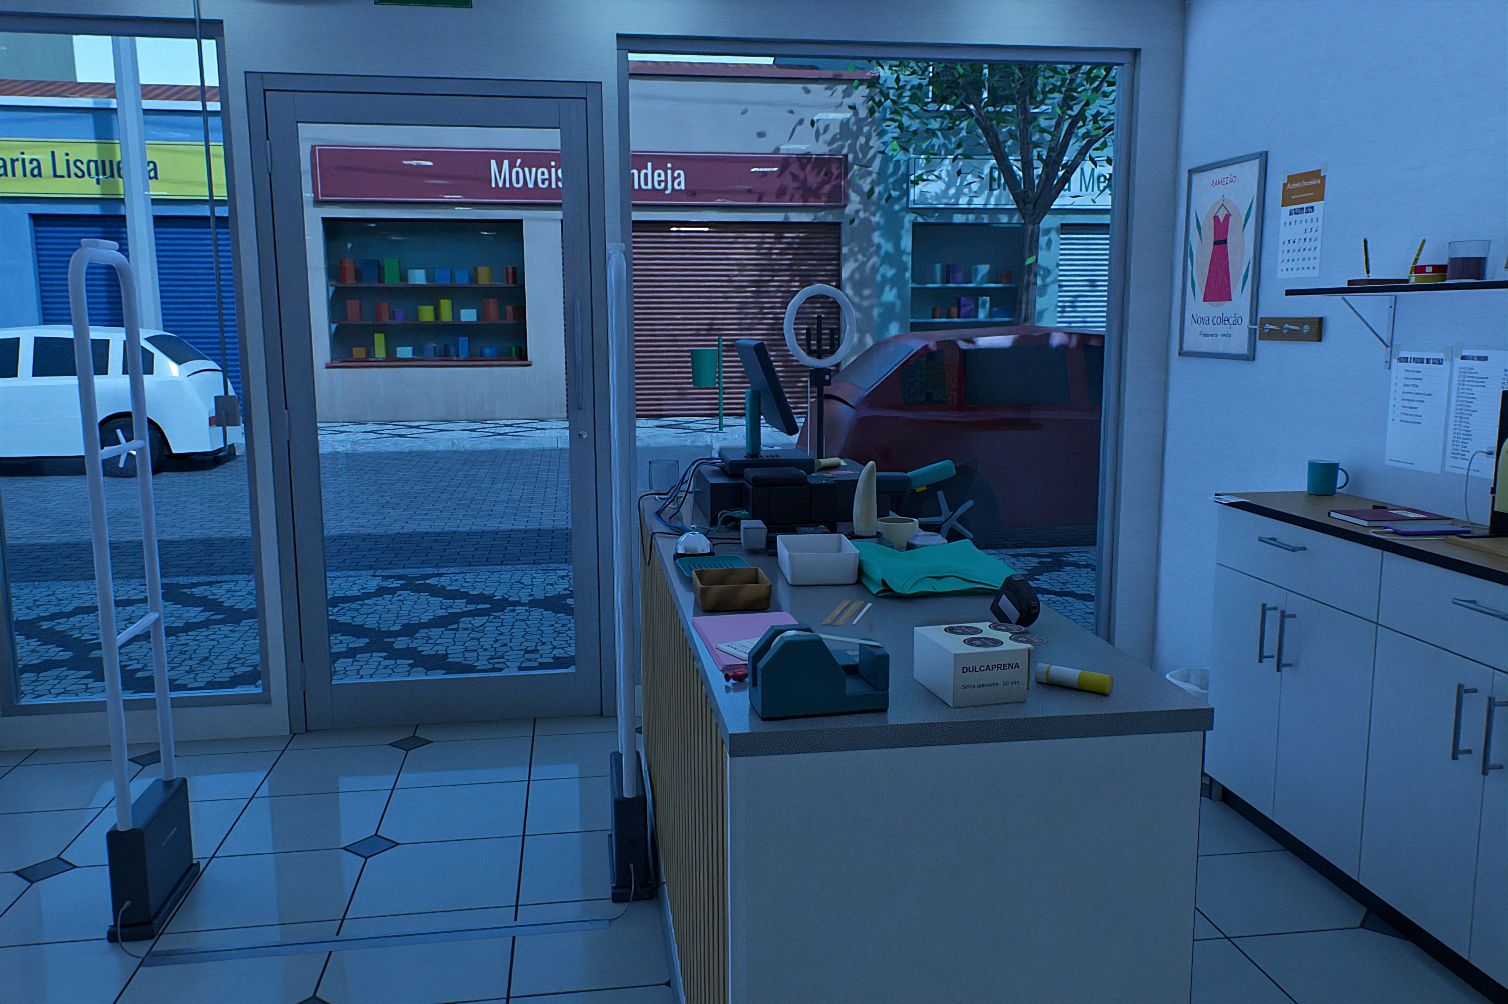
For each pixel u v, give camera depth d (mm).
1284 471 3664
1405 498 3138
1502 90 2786
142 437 2890
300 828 3357
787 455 2952
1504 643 2370
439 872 3085
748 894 1431
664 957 2671
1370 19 3231
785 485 2631
